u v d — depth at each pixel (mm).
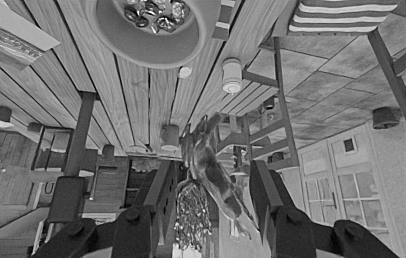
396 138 2456
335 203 3203
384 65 759
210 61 531
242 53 503
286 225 73
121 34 382
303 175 3944
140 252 64
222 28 432
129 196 4597
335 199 3201
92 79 610
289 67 1754
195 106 783
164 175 102
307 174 3861
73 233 69
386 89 2069
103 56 515
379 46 773
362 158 2872
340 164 3200
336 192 3203
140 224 74
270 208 84
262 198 91
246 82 1137
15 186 2850
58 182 569
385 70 757
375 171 2677
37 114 841
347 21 712
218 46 482
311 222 80
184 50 399
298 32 776
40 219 3603
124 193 4217
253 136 1439
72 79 609
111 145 1246
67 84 634
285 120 1158
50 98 716
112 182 4594
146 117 863
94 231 72
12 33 446
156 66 411
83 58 523
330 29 751
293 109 2498
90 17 304
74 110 804
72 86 644
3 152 3141
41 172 893
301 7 678
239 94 1260
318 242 72
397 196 2391
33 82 624
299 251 64
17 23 422
